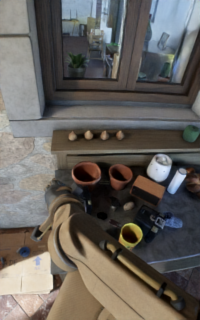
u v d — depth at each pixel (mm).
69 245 184
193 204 887
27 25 567
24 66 663
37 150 985
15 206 1341
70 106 964
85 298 449
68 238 185
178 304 131
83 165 895
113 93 954
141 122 924
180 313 127
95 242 185
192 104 1055
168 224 779
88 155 945
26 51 626
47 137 924
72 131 800
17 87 718
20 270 1312
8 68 659
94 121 889
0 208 1339
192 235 765
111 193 904
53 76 852
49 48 760
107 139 855
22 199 1292
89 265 178
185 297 146
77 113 915
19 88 722
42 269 1335
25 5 526
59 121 864
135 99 994
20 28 571
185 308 132
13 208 1368
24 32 581
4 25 556
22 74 684
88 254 180
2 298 1198
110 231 759
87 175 931
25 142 925
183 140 903
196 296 1293
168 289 139
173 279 1383
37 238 309
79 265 185
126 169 914
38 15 663
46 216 1504
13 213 1408
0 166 1022
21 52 626
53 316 416
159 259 685
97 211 825
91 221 224
